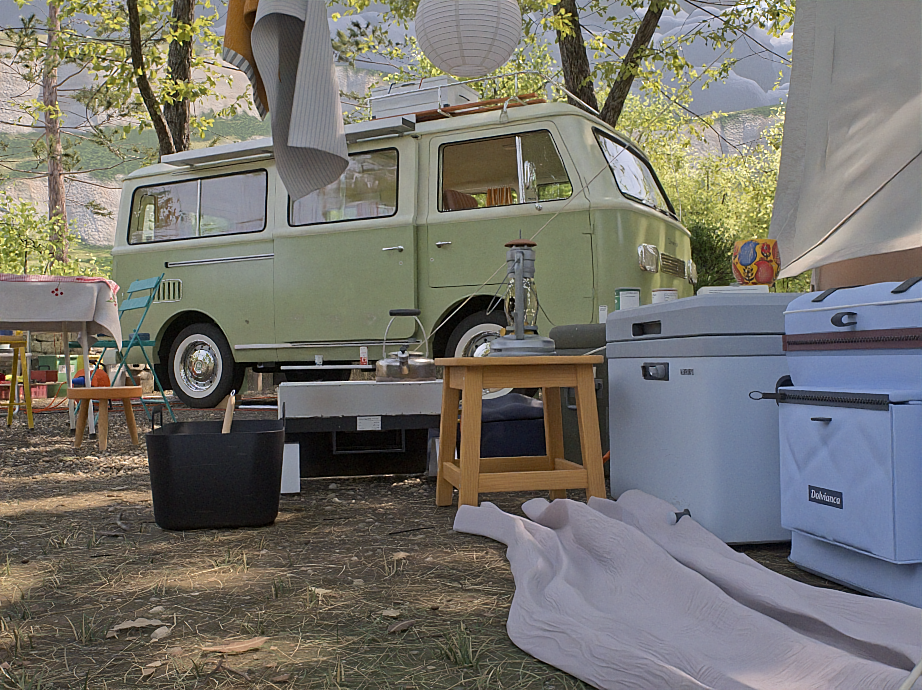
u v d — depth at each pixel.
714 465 1.487
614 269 5.168
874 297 1.176
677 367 1.606
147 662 1.000
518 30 2.484
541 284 5.348
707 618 1.050
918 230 1.908
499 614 1.165
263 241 6.328
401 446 2.530
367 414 2.293
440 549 1.560
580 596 1.092
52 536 1.752
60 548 1.634
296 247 6.117
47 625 1.147
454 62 2.470
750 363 1.493
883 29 2.668
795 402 1.278
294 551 1.577
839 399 1.178
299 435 2.458
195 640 1.076
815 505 1.224
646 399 1.765
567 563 1.244
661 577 1.183
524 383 1.790
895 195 2.162
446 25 2.401
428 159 5.754
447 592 1.281
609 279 5.171
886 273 2.035
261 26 2.263
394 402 2.292
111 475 2.705
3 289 3.695
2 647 1.010
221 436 1.757
